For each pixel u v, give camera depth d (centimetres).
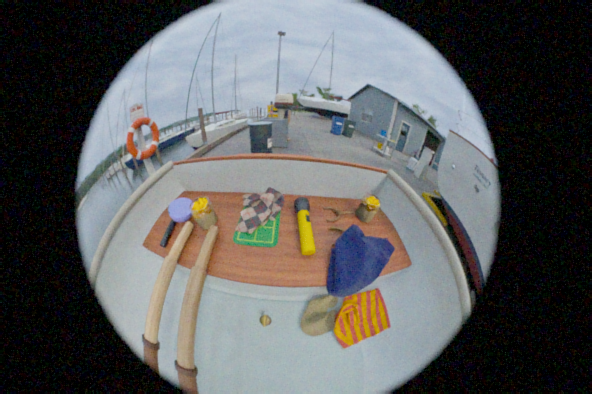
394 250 30.6
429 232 23.2
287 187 48.3
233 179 46.0
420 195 184.7
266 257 29.8
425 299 15.8
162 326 14.5
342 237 30.2
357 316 28.3
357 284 23.1
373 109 609.5
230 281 26.3
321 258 30.2
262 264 28.3
